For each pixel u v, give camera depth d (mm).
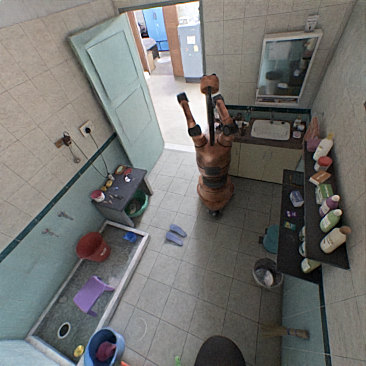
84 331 1883
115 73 2135
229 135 1764
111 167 2552
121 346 1696
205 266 2143
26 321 1855
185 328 1805
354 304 797
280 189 2658
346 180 1044
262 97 2282
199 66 4927
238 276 2027
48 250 1915
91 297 1899
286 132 2263
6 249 1576
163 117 4394
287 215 1424
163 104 4812
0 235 1519
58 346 1842
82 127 1990
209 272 2096
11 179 1514
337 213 875
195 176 3055
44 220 1820
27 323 1869
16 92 1447
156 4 1964
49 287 2005
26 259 1735
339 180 1126
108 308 1921
